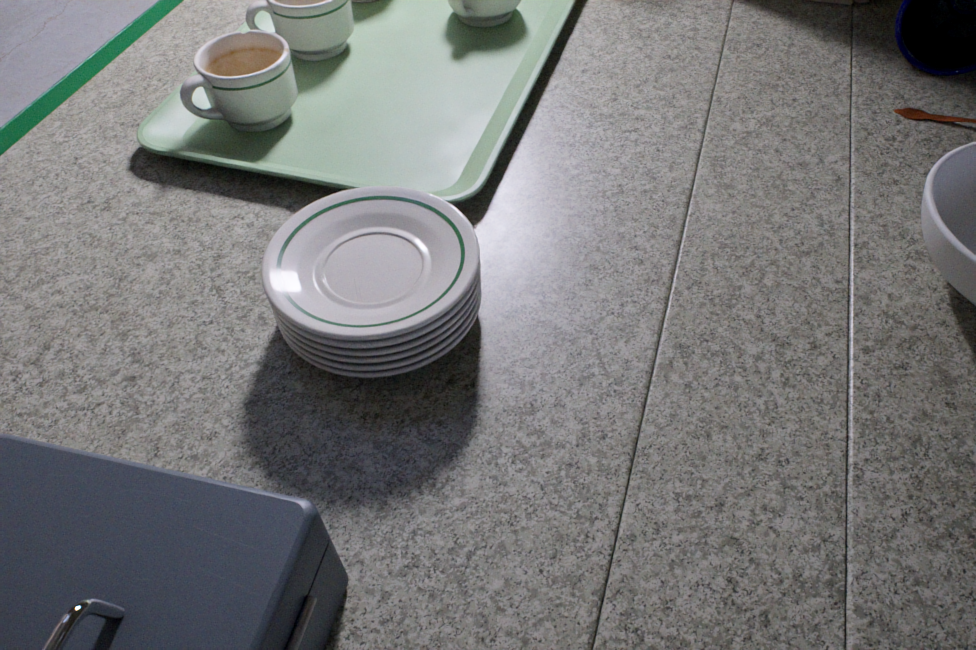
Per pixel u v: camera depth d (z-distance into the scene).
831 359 0.490
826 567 0.401
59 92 0.783
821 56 0.728
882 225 0.571
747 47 0.743
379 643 0.382
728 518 0.420
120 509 0.335
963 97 0.676
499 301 0.533
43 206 0.619
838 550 0.406
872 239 0.561
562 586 0.398
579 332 0.512
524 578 0.402
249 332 0.522
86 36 0.837
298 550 0.321
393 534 0.421
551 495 0.433
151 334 0.524
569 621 0.386
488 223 0.587
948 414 0.460
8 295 0.553
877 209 0.583
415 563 0.409
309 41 0.718
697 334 0.507
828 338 0.501
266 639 0.300
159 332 0.525
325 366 0.475
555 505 0.429
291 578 0.316
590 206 0.596
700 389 0.478
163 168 0.647
